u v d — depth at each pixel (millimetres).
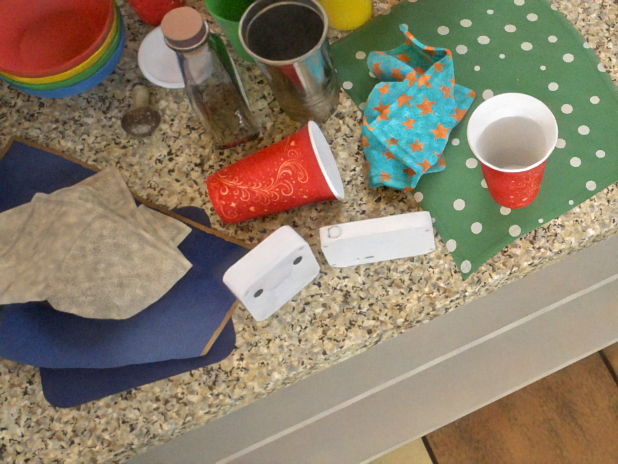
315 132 969
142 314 916
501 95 901
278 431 1186
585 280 1273
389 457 1515
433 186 985
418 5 1073
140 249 922
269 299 903
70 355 892
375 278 946
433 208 975
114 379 898
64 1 1014
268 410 1196
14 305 895
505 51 1053
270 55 974
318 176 918
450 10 1072
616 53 1056
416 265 952
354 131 1010
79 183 972
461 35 1060
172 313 919
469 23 1066
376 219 904
